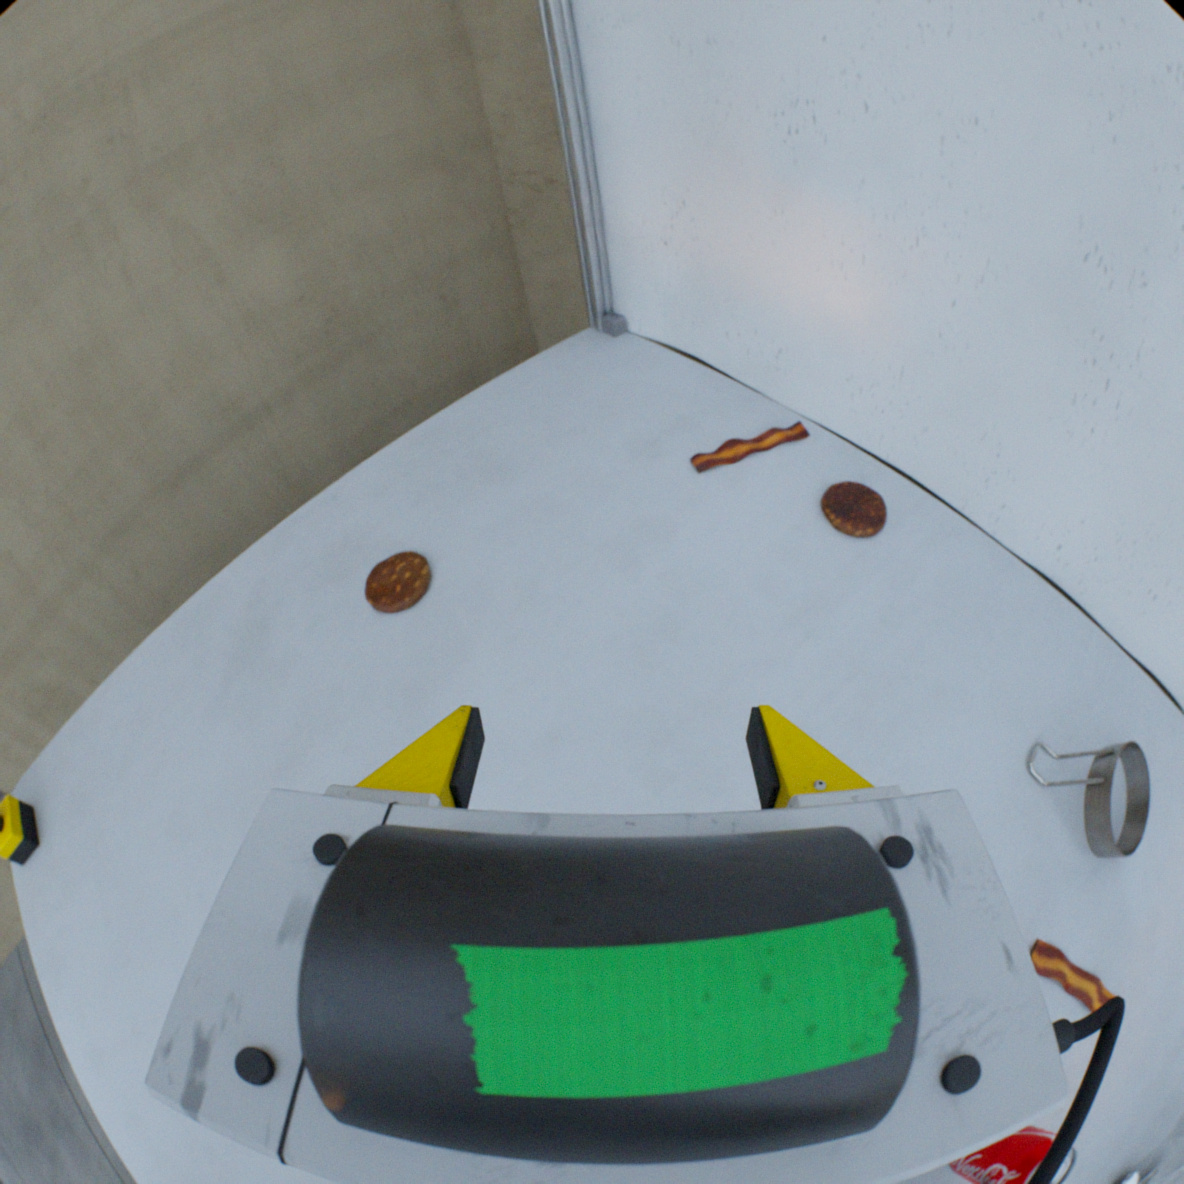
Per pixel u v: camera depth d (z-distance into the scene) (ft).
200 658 1.798
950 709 1.366
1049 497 1.361
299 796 0.297
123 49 0.797
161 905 1.268
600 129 1.712
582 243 2.224
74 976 1.067
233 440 3.031
